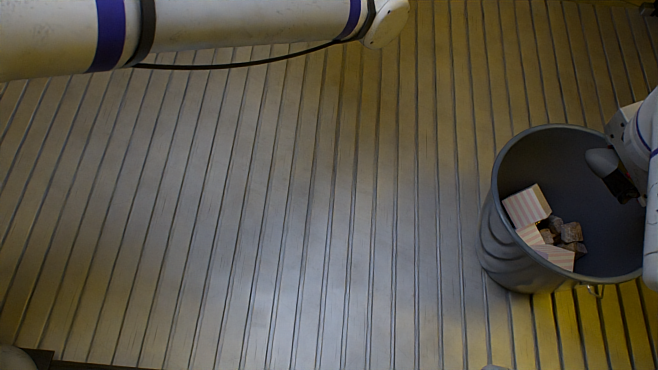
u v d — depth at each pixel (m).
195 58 1.320
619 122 0.678
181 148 1.176
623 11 1.481
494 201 0.849
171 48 0.549
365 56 1.341
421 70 1.330
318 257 1.069
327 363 0.970
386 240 1.097
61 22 0.421
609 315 1.047
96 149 1.161
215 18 0.554
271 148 1.190
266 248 1.072
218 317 0.999
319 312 1.015
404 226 1.115
